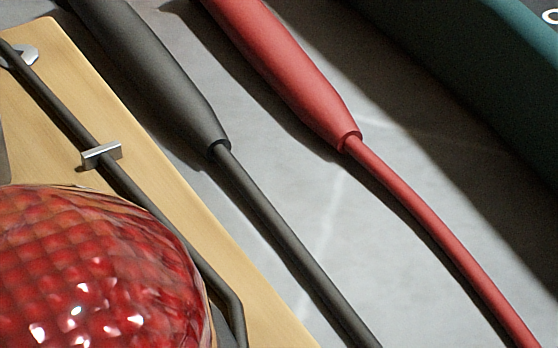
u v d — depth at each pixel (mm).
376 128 343
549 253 311
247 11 360
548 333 294
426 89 353
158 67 347
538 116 314
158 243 245
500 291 303
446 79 345
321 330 297
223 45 369
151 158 316
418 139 339
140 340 230
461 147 337
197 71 362
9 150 320
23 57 343
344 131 332
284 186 330
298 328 278
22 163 317
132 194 304
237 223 322
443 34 339
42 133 324
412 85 354
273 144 341
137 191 304
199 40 371
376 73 358
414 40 352
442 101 349
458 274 307
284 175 332
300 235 318
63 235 238
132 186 305
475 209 321
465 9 328
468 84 337
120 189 309
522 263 309
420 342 294
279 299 285
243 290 286
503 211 321
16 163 317
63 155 318
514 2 318
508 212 320
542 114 312
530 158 323
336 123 334
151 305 234
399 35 357
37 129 325
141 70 349
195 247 296
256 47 353
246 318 281
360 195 326
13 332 224
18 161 318
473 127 342
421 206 317
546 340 293
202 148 333
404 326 297
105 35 360
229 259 293
